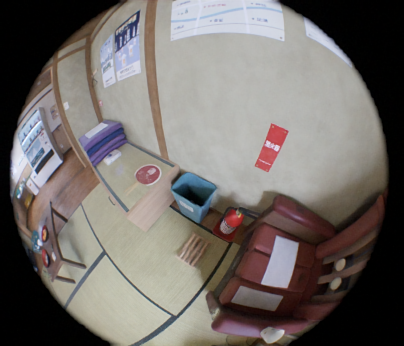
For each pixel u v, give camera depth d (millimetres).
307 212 429
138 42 322
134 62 455
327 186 336
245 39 192
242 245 750
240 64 284
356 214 197
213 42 252
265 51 196
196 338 248
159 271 717
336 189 298
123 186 782
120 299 442
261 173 561
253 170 580
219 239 929
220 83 382
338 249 202
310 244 450
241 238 926
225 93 404
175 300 550
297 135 337
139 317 354
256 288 350
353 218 221
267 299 281
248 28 144
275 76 249
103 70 615
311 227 391
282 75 230
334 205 334
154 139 912
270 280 363
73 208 958
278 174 500
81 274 449
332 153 256
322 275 223
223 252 850
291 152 396
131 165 933
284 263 412
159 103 623
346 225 278
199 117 556
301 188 451
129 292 525
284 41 119
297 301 203
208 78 389
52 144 1127
